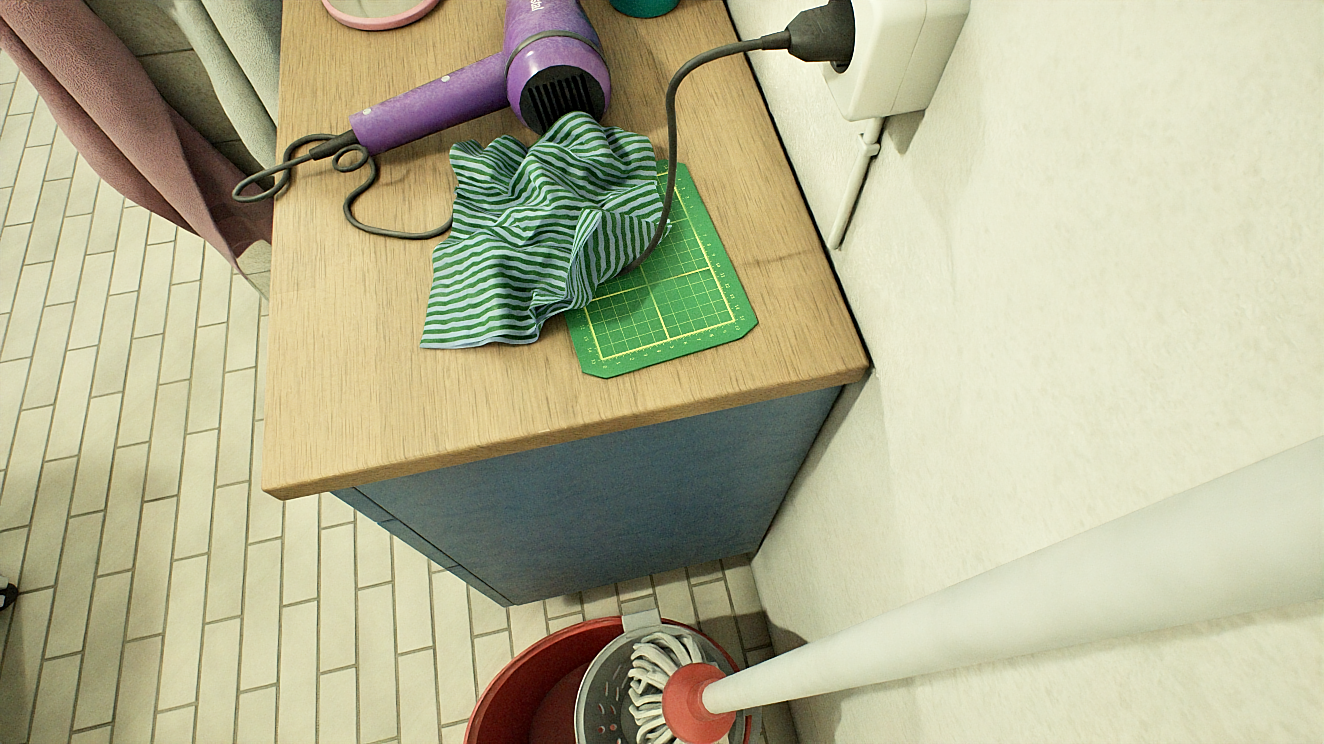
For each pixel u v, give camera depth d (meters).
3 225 1.538
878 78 0.329
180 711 1.094
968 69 0.316
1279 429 0.203
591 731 0.851
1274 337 0.199
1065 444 0.300
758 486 0.752
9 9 0.723
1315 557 0.106
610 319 0.494
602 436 0.525
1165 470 0.249
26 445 1.298
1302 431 0.197
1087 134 0.253
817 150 0.515
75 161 1.625
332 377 0.475
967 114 0.323
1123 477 0.270
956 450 0.397
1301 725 0.216
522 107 0.525
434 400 0.467
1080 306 0.274
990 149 0.311
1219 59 0.199
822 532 0.708
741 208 0.545
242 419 1.324
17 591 1.178
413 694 1.106
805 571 0.814
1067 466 0.302
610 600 1.173
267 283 1.326
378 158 0.567
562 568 0.890
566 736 1.076
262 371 1.371
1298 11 0.177
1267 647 0.222
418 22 0.645
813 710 0.925
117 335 1.408
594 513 0.702
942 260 0.370
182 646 1.138
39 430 1.312
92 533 1.223
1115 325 0.258
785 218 0.540
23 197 1.572
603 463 0.578
